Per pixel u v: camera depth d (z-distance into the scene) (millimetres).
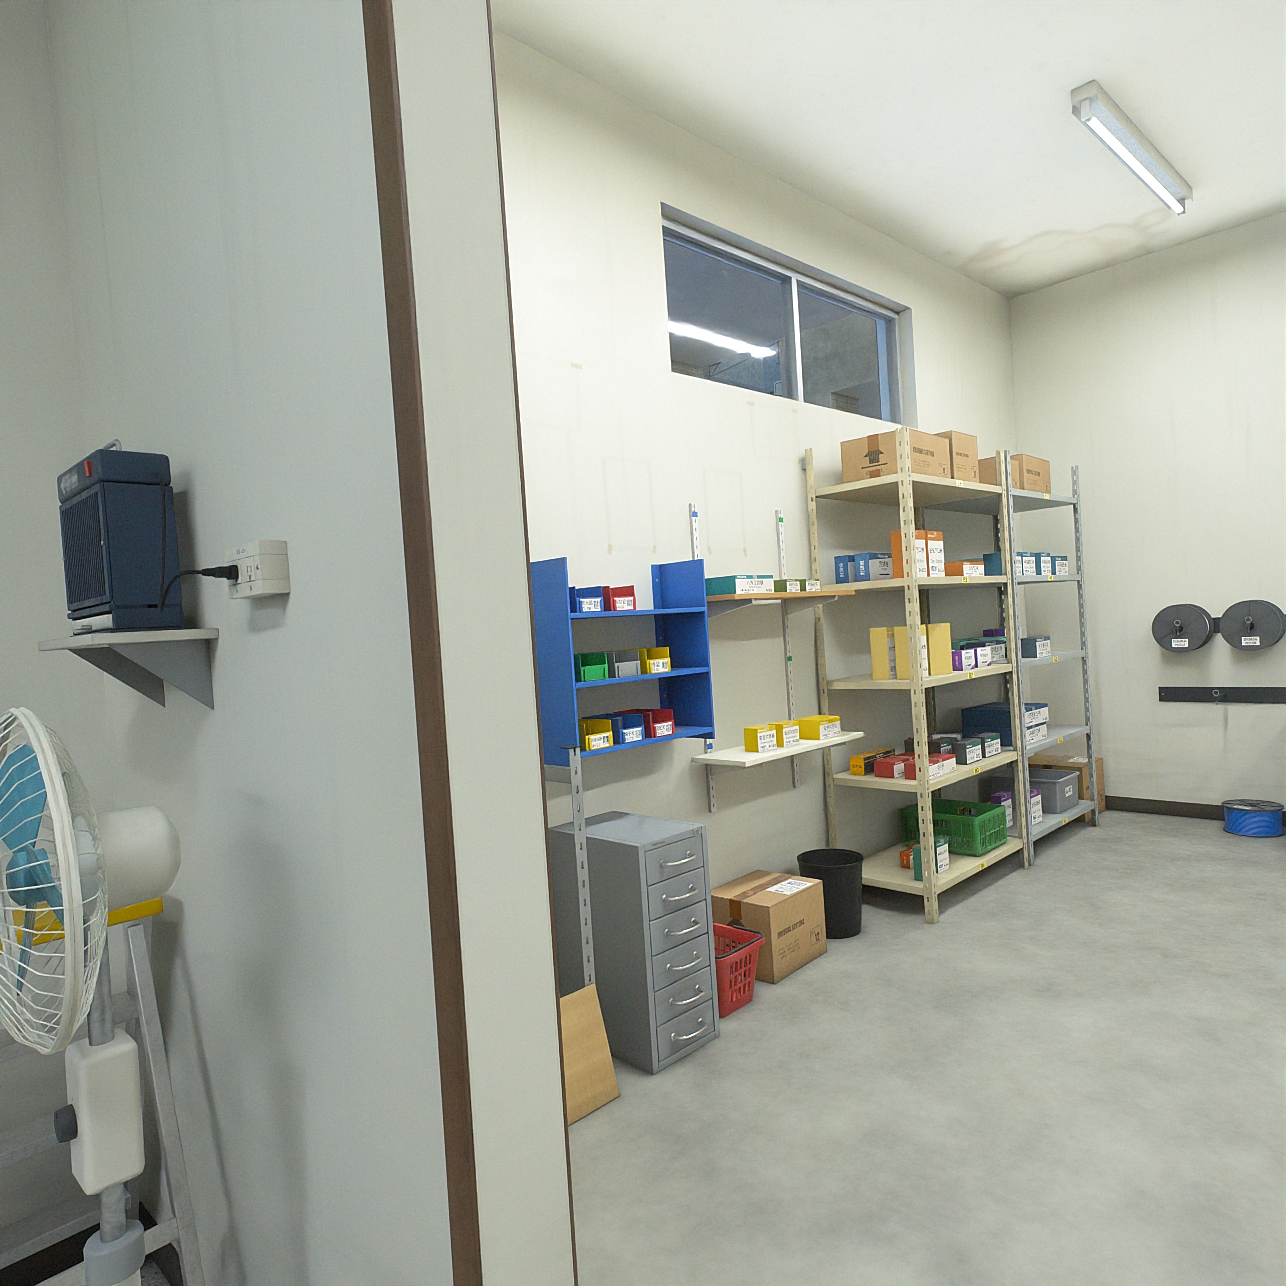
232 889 1394
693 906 2507
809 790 3624
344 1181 1164
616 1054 2475
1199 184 3940
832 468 3826
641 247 3027
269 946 1301
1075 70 3027
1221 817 4608
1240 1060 2274
